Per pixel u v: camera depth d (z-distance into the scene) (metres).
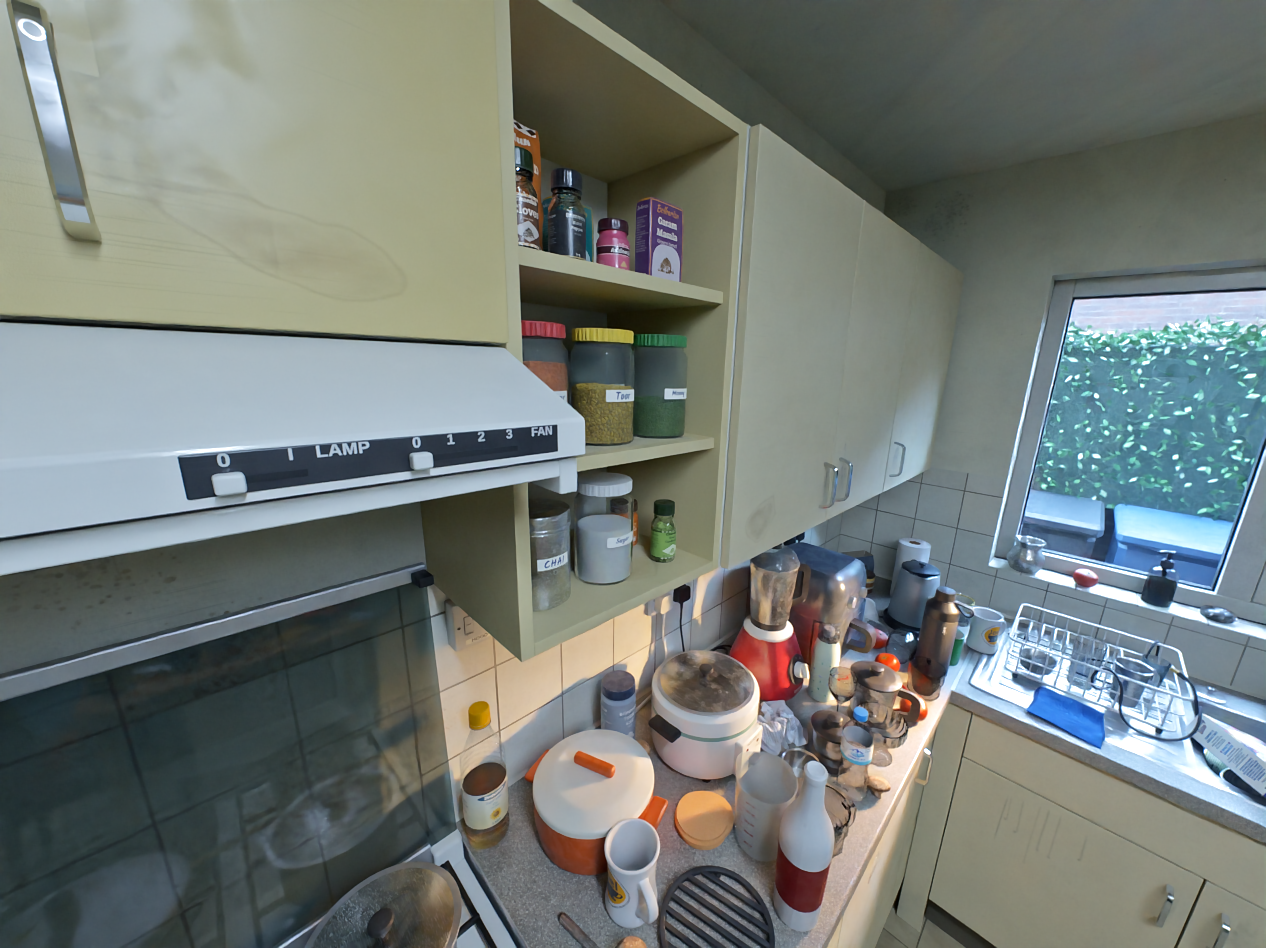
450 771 0.854
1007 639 1.552
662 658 1.274
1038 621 1.628
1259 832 0.921
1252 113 1.149
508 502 0.513
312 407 0.272
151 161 0.265
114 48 0.248
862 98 1.154
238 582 0.579
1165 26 0.878
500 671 0.893
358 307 0.352
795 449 0.920
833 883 0.791
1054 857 1.194
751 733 0.974
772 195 0.705
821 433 0.993
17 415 0.199
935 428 1.699
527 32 0.464
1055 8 0.847
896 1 0.846
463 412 0.324
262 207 0.303
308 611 0.602
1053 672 1.380
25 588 0.458
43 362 0.230
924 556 1.719
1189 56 0.957
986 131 1.288
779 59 1.019
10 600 0.453
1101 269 1.385
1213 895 0.996
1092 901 1.151
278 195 0.307
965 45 0.953
